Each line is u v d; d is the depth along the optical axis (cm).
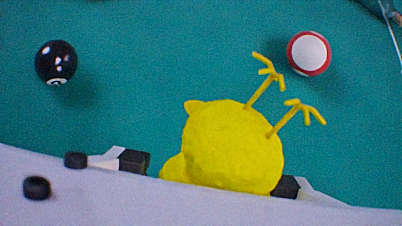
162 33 37.5
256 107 32.9
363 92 34.2
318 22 39.2
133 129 31.6
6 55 36.3
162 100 33.2
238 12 39.4
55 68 30.3
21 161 6.8
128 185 6.8
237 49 36.5
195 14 39.1
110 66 35.2
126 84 34.0
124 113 32.4
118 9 39.6
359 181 29.2
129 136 31.2
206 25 38.2
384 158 30.4
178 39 37.0
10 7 40.9
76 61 32.3
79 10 39.7
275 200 7.3
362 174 29.6
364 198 28.4
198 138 9.8
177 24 38.2
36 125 31.6
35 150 30.3
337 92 34.1
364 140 31.3
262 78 34.6
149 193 6.7
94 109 32.6
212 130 9.7
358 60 36.5
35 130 31.4
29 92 33.6
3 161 6.6
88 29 37.9
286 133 31.6
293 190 10.9
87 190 6.2
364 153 30.6
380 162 30.2
